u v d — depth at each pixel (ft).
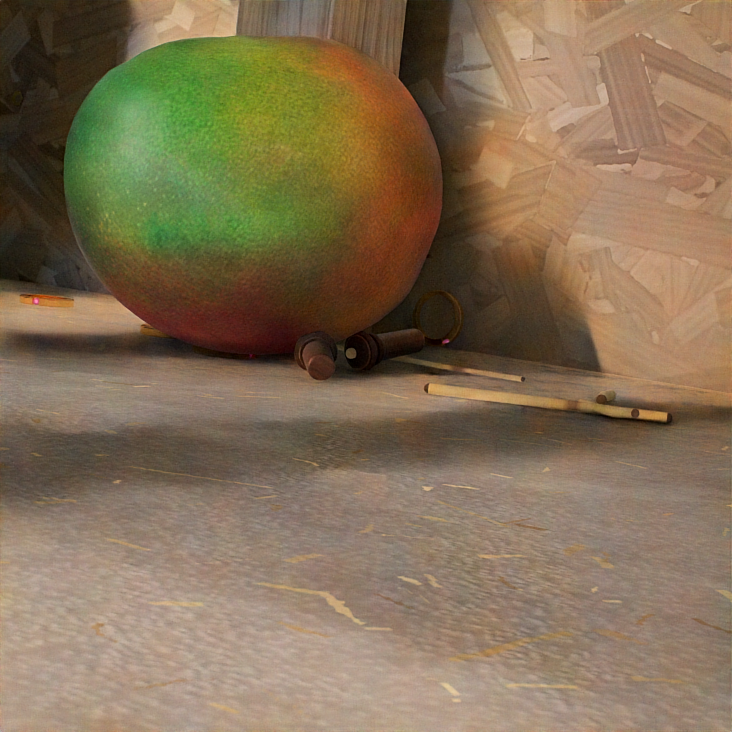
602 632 0.678
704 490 1.103
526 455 1.188
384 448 1.150
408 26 2.085
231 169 1.482
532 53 1.981
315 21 1.855
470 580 0.754
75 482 0.893
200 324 1.559
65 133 2.449
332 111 1.534
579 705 0.568
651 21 1.887
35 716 0.493
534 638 0.658
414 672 0.591
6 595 0.634
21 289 2.362
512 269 2.003
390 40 1.939
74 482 0.893
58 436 1.047
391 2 1.930
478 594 0.727
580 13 1.941
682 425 1.487
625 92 1.909
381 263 1.577
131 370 1.468
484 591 0.734
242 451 1.069
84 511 0.817
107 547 0.742
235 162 1.483
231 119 1.491
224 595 0.677
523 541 0.861
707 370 1.855
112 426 1.116
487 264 2.024
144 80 1.498
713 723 0.559
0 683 0.521
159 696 0.529
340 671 0.582
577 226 1.950
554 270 1.969
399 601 0.699
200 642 0.600
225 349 1.619
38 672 0.539
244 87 1.508
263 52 1.554
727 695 0.596
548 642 0.653
